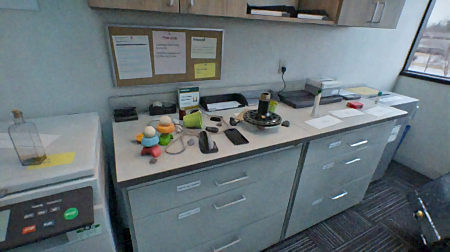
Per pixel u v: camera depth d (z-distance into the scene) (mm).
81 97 1121
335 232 1650
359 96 1736
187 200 953
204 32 1260
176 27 1177
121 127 1080
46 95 1051
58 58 1014
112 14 1040
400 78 2453
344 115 1393
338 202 1690
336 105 1573
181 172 828
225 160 907
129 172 773
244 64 1483
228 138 1038
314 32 1647
